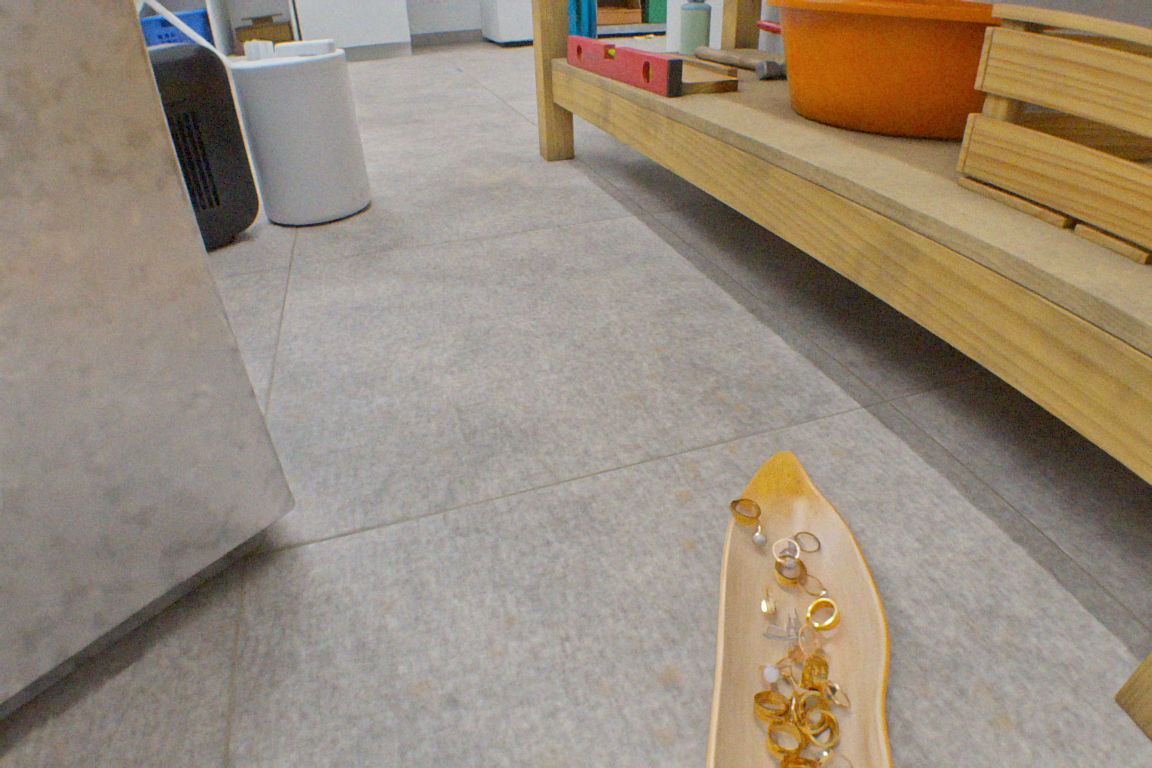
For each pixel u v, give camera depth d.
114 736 0.362
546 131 1.420
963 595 0.441
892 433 0.599
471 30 4.047
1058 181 0.445
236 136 1.007
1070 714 0.357
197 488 0.409
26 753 0.344
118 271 0.330
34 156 0.279
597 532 0.506
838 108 0.708
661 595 0.454
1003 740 0.349
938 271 0.478
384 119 1.960
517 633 0.431
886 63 0.640
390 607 0.451
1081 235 0.437
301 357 0.749
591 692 0.394
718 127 0.750
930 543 0.484
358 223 1.142
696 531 0.504
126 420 0.358
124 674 0.400
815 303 0.828
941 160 0.610
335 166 1.104
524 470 0.571
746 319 0.797
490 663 0.412
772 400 0.651
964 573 0.457
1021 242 0.428
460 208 1.193
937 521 0.502
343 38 3.362
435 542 0.502
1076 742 0.341
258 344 0.779
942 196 0.513
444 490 0.552
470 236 1.068
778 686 0.379
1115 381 0.355
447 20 3.979
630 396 0.663
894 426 0.608
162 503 0.392
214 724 0.374
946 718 0.365
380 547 0.499
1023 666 0.389
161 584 0.407
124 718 0.373
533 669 0.408
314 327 0.811
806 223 0.627
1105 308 0.354
